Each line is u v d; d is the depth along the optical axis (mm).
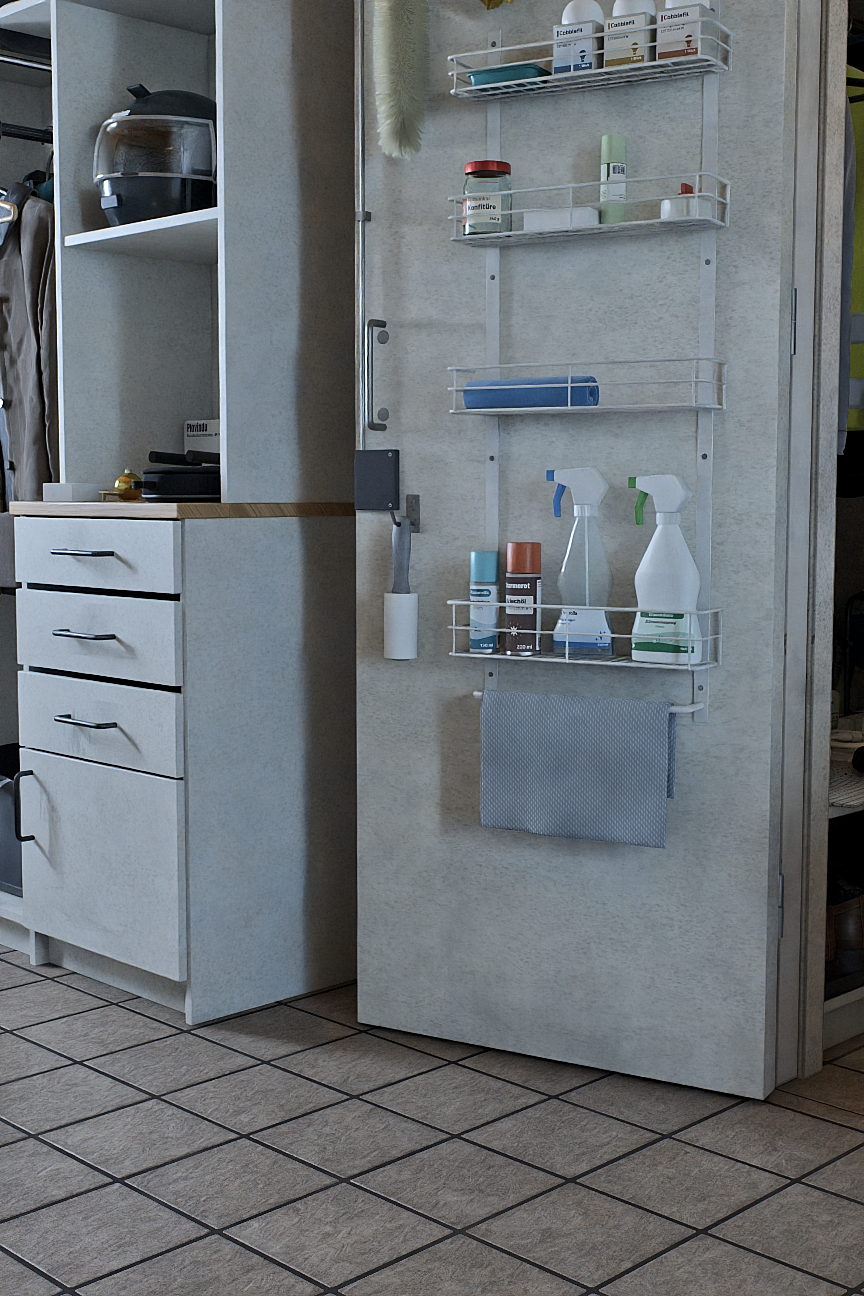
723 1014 2374
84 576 2813
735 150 2262
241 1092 2408
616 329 2371
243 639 2730
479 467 2501
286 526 2779
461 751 2557
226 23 2621
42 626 2918
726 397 2297
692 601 2285
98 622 2792
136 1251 1905
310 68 2750
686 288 2314
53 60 2959
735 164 2264
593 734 2359
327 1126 2280
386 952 2657
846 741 3045
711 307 2294
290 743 2818
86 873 2869
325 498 2837
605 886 2452
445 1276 1846
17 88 3562
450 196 2488
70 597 2848
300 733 2833
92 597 2799
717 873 2361
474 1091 2413
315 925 2887
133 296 3100
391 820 2632
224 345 2665
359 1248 1914
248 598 2732
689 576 2275
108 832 2812
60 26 2952
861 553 3565
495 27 2428
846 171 2418
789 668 2378
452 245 2493
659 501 2294
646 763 2321
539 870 2505
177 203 2881
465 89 2359
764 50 2231
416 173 2514
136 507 2688
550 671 2469
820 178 2339
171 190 2871
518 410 2358
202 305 3215
